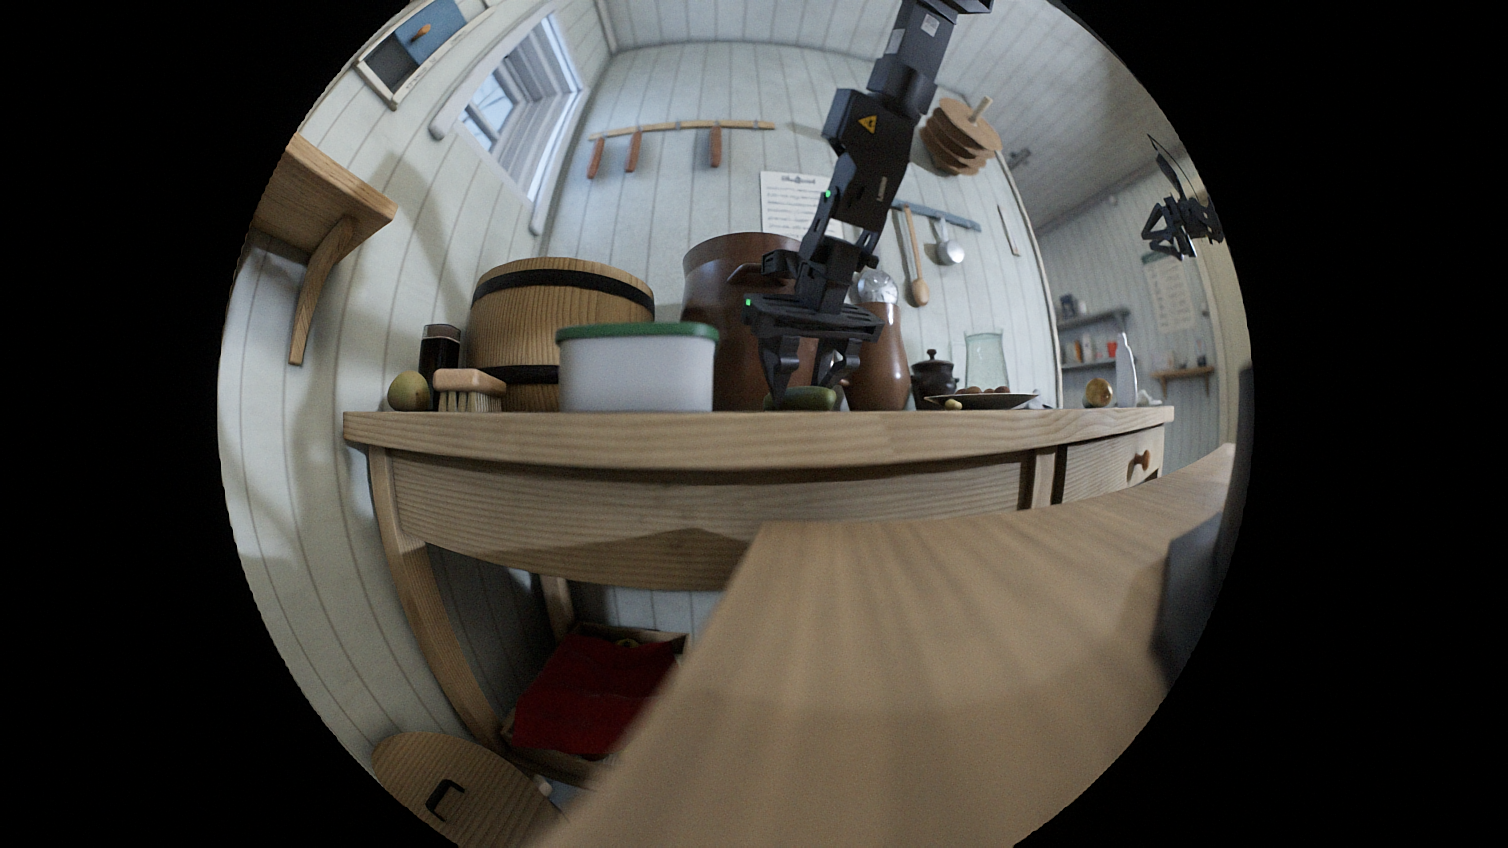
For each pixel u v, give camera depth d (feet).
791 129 2.352
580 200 2.270
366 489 0.728
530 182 1.983
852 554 0.471
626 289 1.375
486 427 0.609
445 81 0.540
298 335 0.294
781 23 2.011
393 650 0.555
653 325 0.681
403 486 0.712
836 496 0.761
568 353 0.683
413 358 1.082
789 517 0.756
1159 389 2.239
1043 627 0.173
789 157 2.341
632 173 2.290
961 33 1.263
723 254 1.388
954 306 2.358
